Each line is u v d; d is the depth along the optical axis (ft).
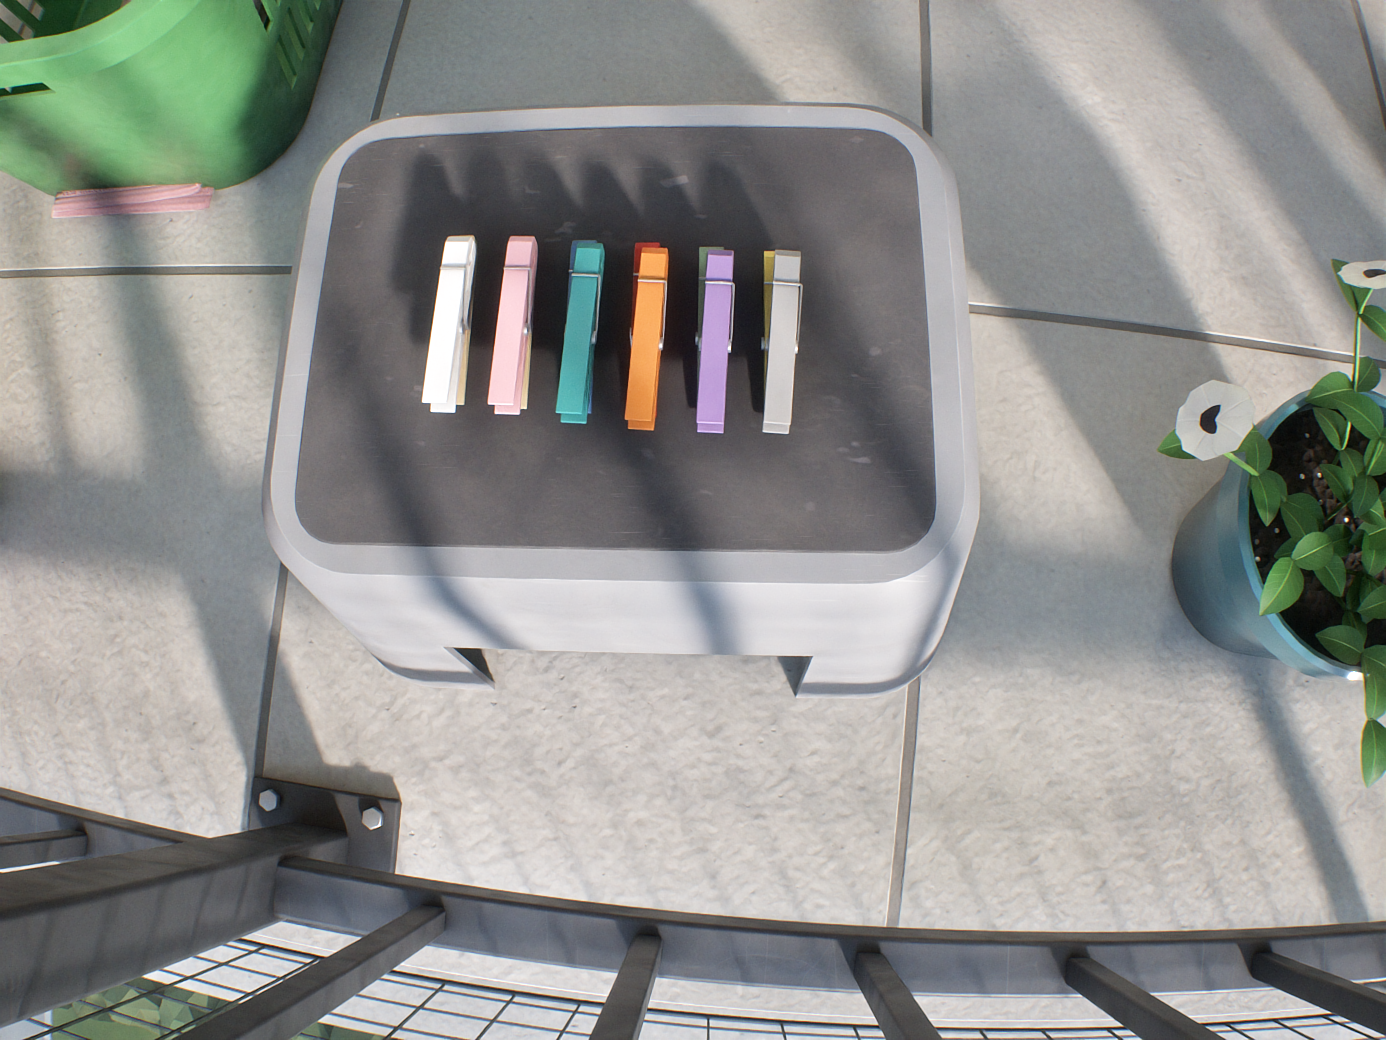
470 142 1.421
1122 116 2.162
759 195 1.373
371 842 1.899
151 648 2.037
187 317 2.198
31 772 1.994
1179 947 1.436
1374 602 1.331
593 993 1.839
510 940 1.513
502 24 2.312
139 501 2.110
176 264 2.232
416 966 1.868
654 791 1.916
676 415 1.313
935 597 1.334
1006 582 1.957
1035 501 1.987
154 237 2.254
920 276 1.333
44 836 1.468
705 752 1.926
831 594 1.267
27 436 2.167
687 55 2.257
